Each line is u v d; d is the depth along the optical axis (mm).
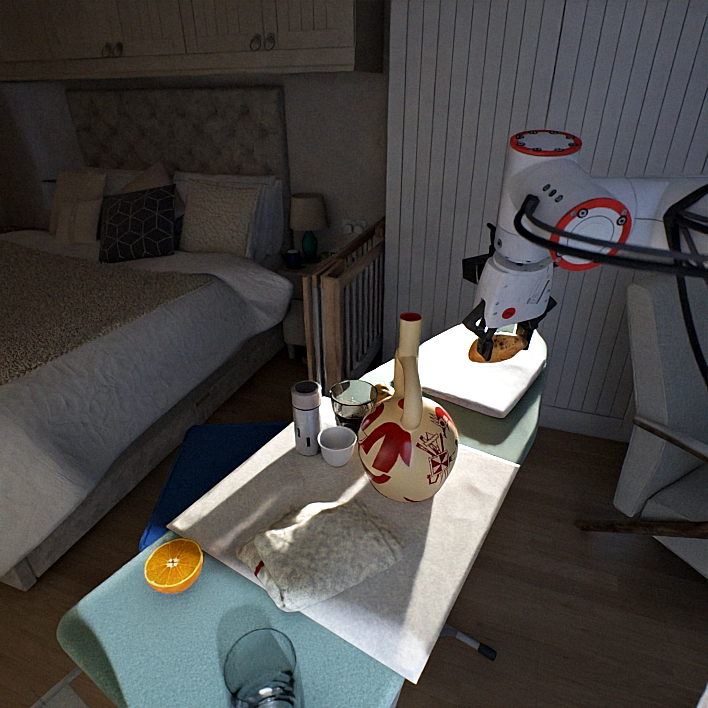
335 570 600
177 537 683
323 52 2071
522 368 1045
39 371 1533
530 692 1321
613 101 1662
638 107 1645
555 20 1613
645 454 1466
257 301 2307
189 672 523
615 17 1561
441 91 1830
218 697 501
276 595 592
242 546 652
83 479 1471
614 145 1718
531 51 1678
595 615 1512
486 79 1762
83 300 2076
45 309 1997
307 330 1927
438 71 1803
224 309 2265
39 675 1374
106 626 570
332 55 2064
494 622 1496
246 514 718
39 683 1356
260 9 2077
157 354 1871
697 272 281
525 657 1402
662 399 1387
